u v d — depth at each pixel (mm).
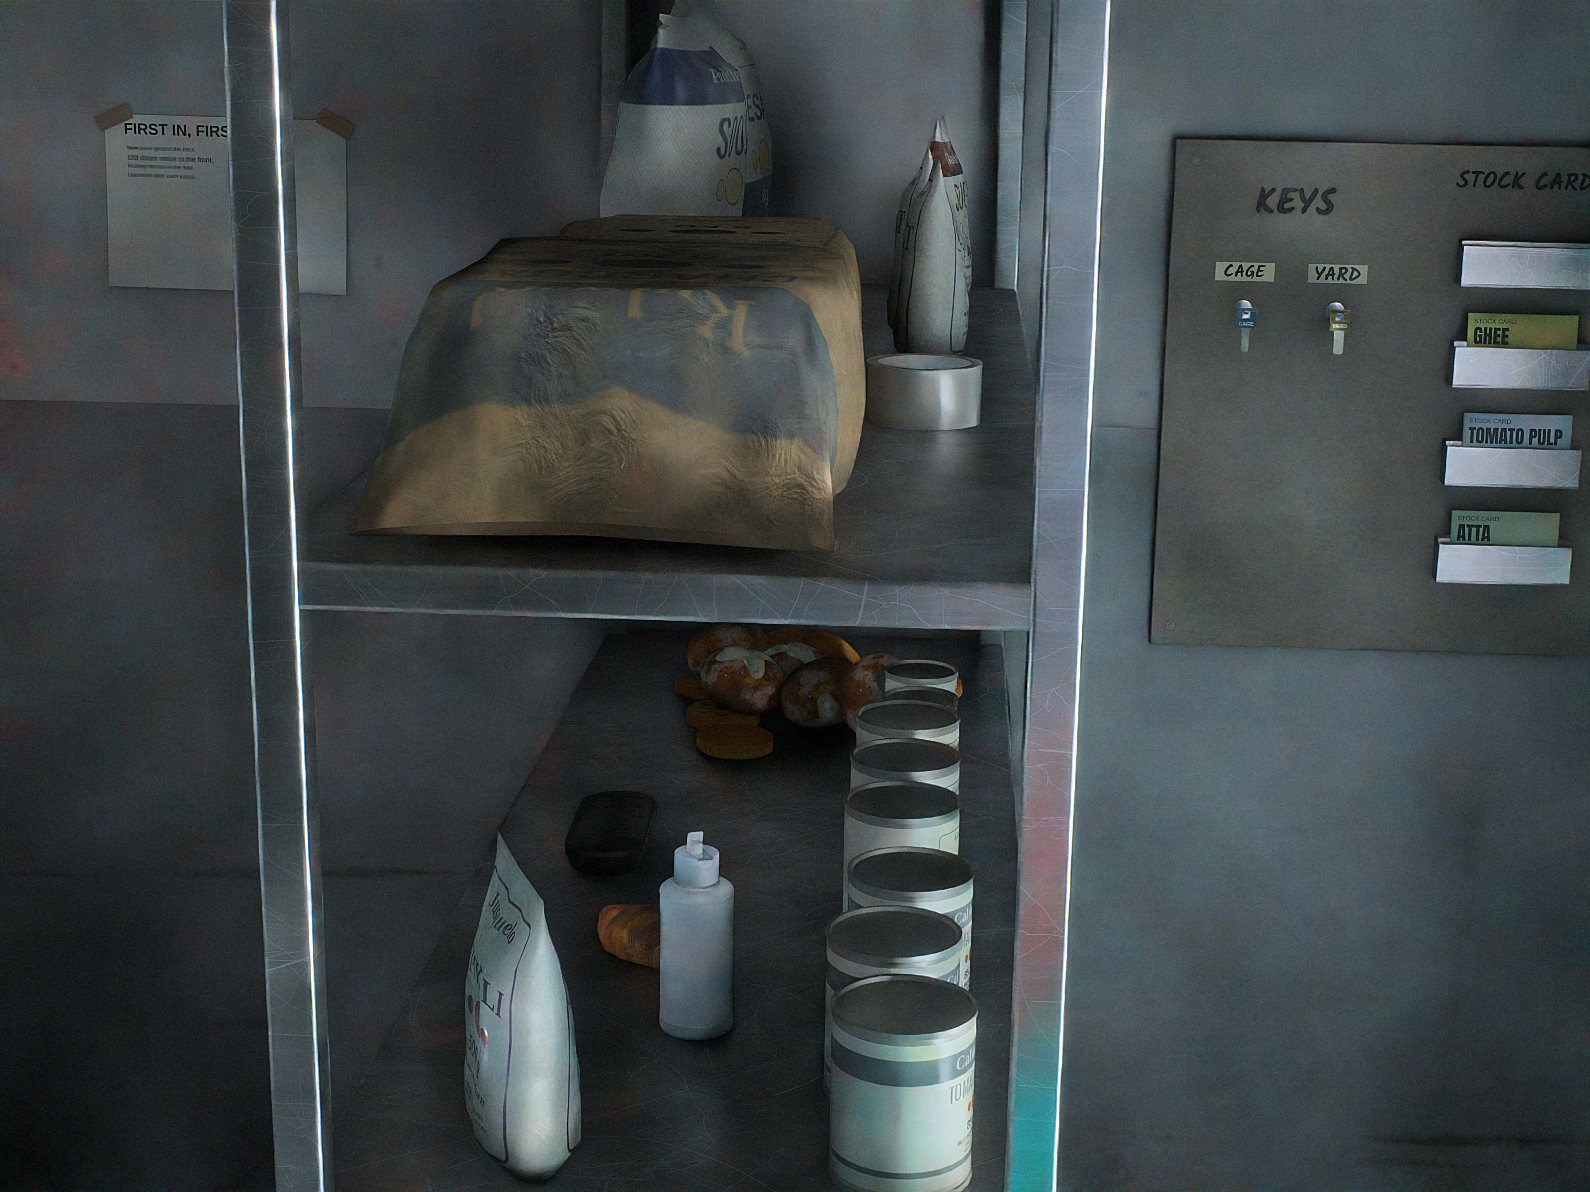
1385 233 2748
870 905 1756
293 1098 1470
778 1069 1724
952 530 1496
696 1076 1711
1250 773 2937
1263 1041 3025
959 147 2769
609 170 2275
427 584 1382
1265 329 2785
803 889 2075
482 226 2829
